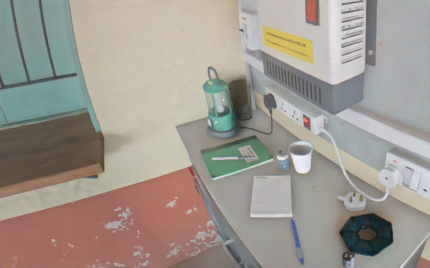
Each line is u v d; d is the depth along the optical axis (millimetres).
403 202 548
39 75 525
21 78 467
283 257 376
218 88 786
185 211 811
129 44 686
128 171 649
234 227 437
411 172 467
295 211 517
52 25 572
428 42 459
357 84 549
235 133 818
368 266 362
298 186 610
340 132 657
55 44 582
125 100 670
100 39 606
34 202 347
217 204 506
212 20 922
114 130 628
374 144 577
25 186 269
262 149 746
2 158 287
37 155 368
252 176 629
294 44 561
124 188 624
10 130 392
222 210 482
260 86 953
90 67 577
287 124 888
